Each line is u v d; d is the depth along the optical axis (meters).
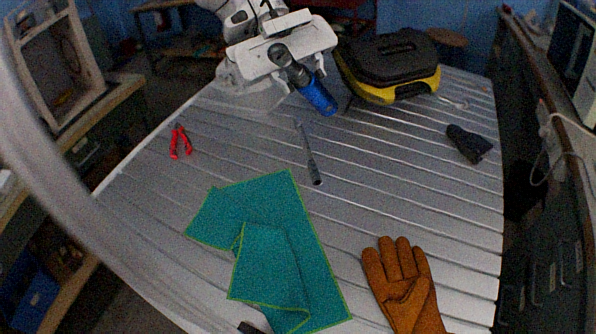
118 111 0.889
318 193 0.591
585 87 0.470
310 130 0.719
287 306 0.423
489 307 0.385
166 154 0.698
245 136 0.720
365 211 0.546
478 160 0.592
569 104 0.572
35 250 0.959
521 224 1.249
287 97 0.830
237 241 0.503
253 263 0.481
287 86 0.474
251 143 0.700
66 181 0.087
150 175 0.650
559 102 0.576
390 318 0.393
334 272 0.466
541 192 1.146
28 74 0.542
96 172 1.137
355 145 0.672
